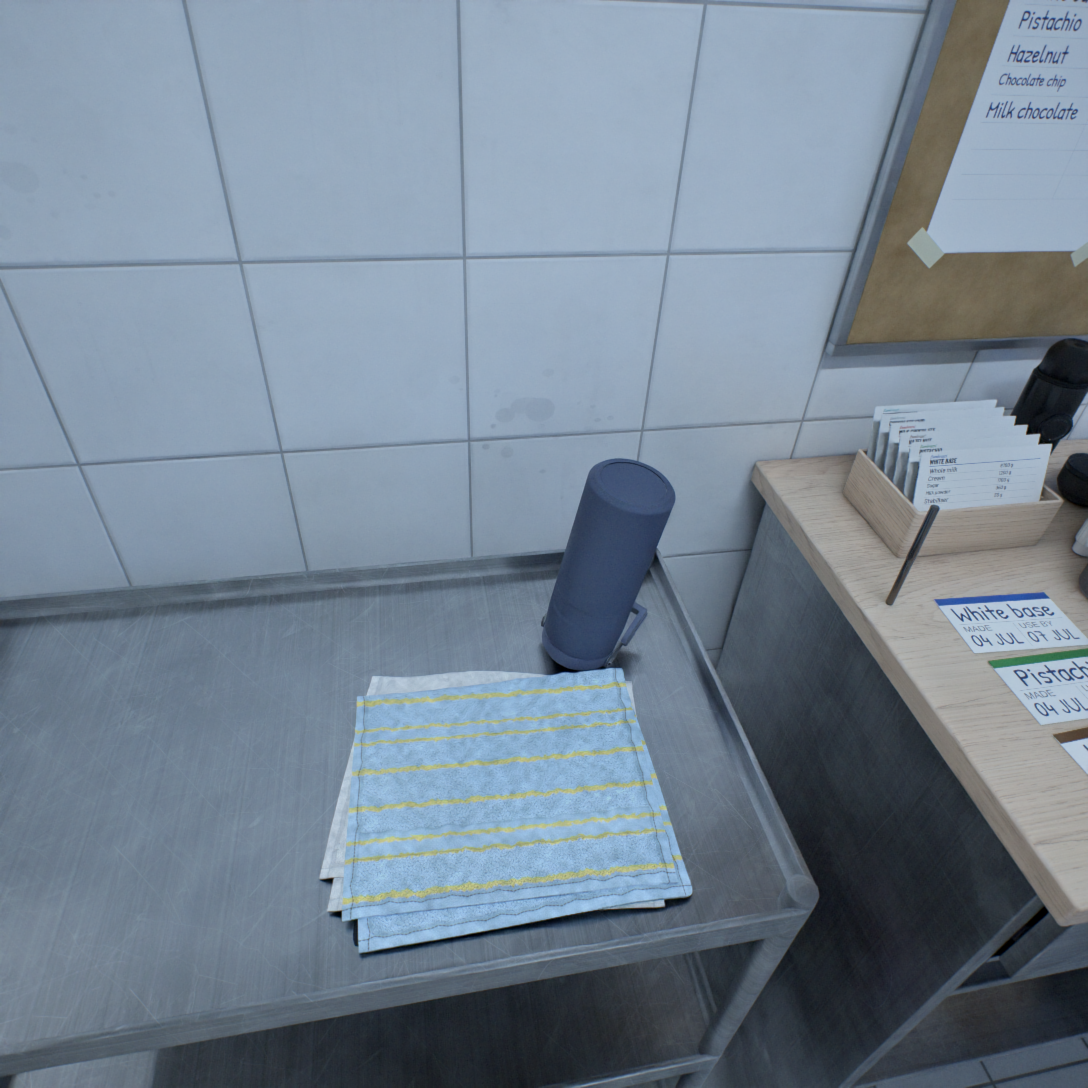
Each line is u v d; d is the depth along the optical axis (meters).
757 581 0.961
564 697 0.706
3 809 0.614
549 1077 0.775
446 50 0.578
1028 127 0.684
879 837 0.738
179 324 0.675
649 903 0.570
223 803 0.627
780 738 0.934
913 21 0.623
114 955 0.531
